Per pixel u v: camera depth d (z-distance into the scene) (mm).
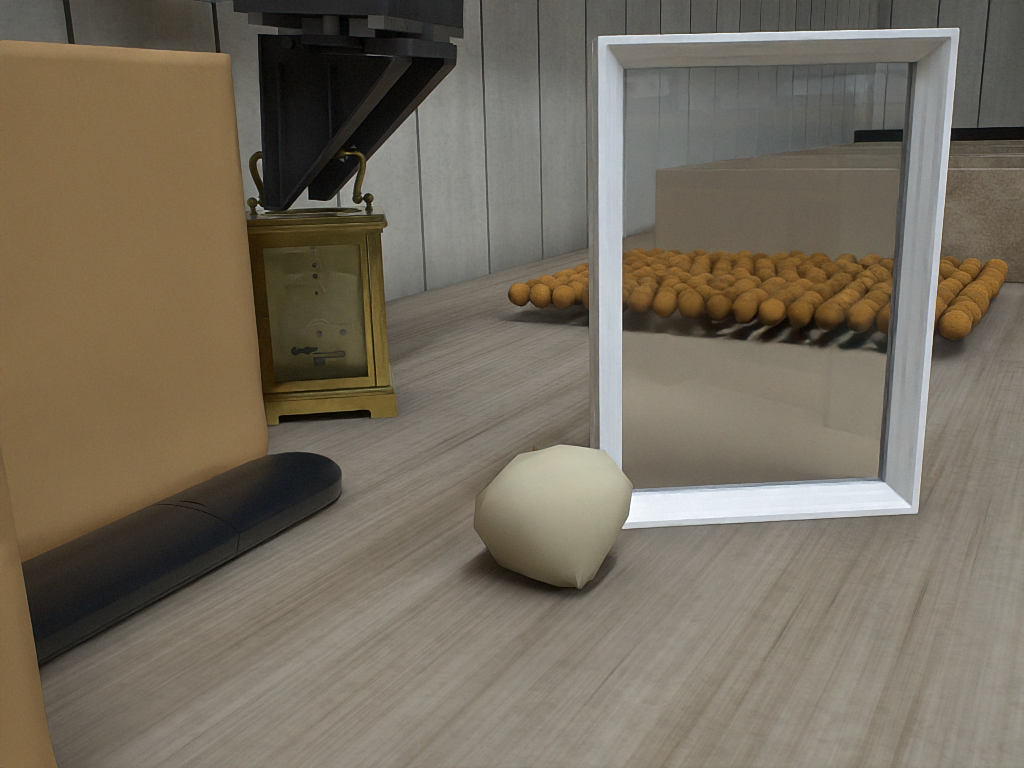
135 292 358
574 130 1087
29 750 181
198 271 383
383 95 436
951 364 561
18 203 316
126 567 293
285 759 224
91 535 315
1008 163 1046
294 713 242
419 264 861
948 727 229
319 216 460
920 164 325
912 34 309
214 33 642
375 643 274
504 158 965
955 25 2353
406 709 242
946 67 313
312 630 282
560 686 250
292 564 325
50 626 264
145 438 369
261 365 474
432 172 863
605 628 278
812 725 231
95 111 336
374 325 478
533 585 306
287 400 479
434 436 456
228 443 404
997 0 2297
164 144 363
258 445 418
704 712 238
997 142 1624
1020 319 677
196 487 356
